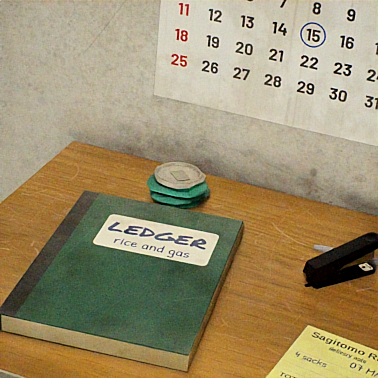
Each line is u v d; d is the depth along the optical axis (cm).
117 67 130.2
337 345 101.7
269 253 116.1
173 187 121.4
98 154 134.0
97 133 135.5
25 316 98.4
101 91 132.5
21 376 94.0
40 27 131.7
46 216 119.2
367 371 98.4
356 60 118.4
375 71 118.1
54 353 97.4
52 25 130.9
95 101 133.5
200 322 99.9
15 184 144.1
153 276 106.2
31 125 138.8
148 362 96.9
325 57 119.5
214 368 97.4
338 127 122.7
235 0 120.5
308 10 117.8
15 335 99.3
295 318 105.5
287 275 112.4
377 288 111.6
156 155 133.7
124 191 125.9
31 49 133.6
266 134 126.7
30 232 115.9
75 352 97.8
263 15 120.1
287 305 107.4
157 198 122.5
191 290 104.5
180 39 125.2
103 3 127.0
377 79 118.4
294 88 122.6
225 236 114.3
